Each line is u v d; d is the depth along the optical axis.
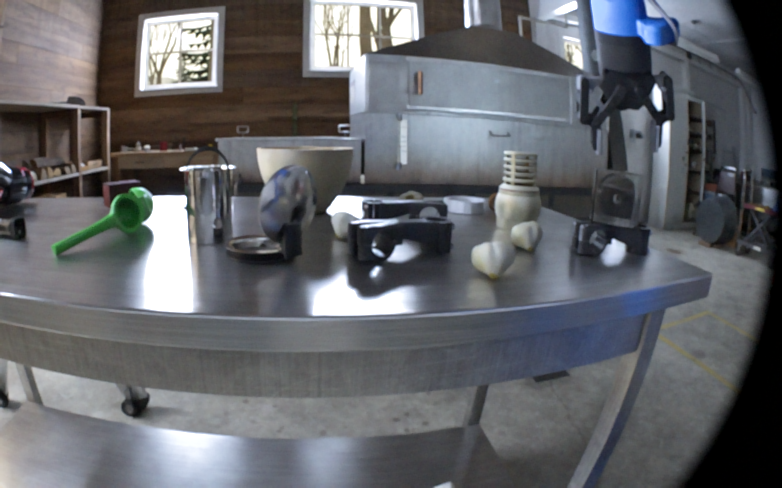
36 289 0.363
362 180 2.310
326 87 4.480
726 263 2.667
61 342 0.409
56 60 3.355
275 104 4.496
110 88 4.402
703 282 0.359
